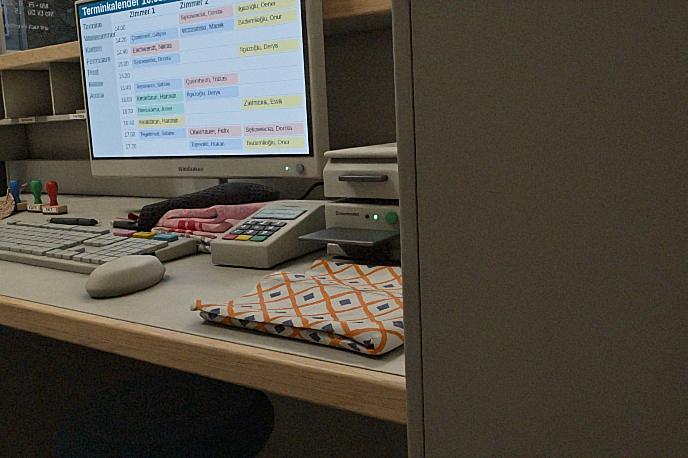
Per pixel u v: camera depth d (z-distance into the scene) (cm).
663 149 24.7
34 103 173.2
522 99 27.3
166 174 122.2
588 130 26.0
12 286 76.6
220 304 59.2
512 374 29.5
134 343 58.9
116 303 67.3
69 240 93.0
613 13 24.8
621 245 26.1
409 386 32.6
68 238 94.3
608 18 25.0
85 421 100.4
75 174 175.5
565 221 27.1
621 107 25.2
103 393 110.8
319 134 104.9
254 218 87.3
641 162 25.2
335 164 81.5
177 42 115.5
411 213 31.0
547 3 26.1
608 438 27.6
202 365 54.4
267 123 108.7
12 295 72.5
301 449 154.6
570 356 27.9
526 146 27.5
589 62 25.6
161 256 85.3
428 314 31.4
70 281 77.8
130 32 120.7
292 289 63.4
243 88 110.0
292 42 103.7
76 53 143.0
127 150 126.1
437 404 31.9
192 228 93.1
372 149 81.1
